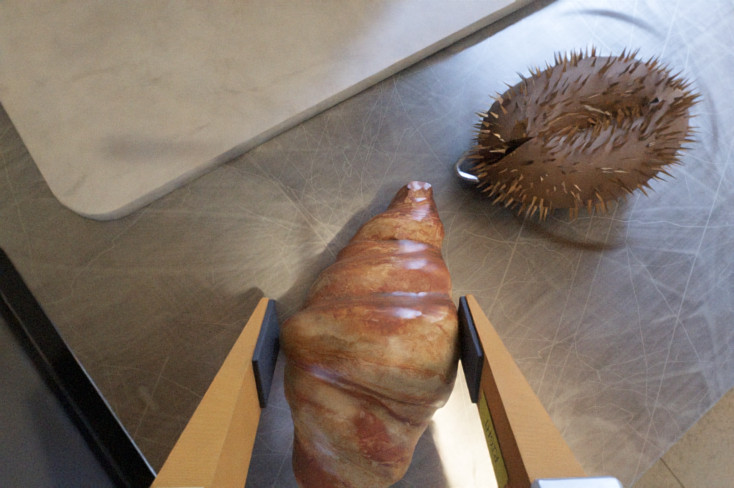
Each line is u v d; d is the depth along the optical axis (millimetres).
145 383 177
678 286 212
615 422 197
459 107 216
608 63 187
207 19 197
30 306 216
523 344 199
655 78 186
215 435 116
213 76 192
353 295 160
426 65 218
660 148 182
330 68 199
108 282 182
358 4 207
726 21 244
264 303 167
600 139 179
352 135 207
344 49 202
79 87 184
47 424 184
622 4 238
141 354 179
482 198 209
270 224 195
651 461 196
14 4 187
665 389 203
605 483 100
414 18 209
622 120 179
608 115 187
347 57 201
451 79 218
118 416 174
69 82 184
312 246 195
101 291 181
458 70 219
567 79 181
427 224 175
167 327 182
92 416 203
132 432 174
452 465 186
